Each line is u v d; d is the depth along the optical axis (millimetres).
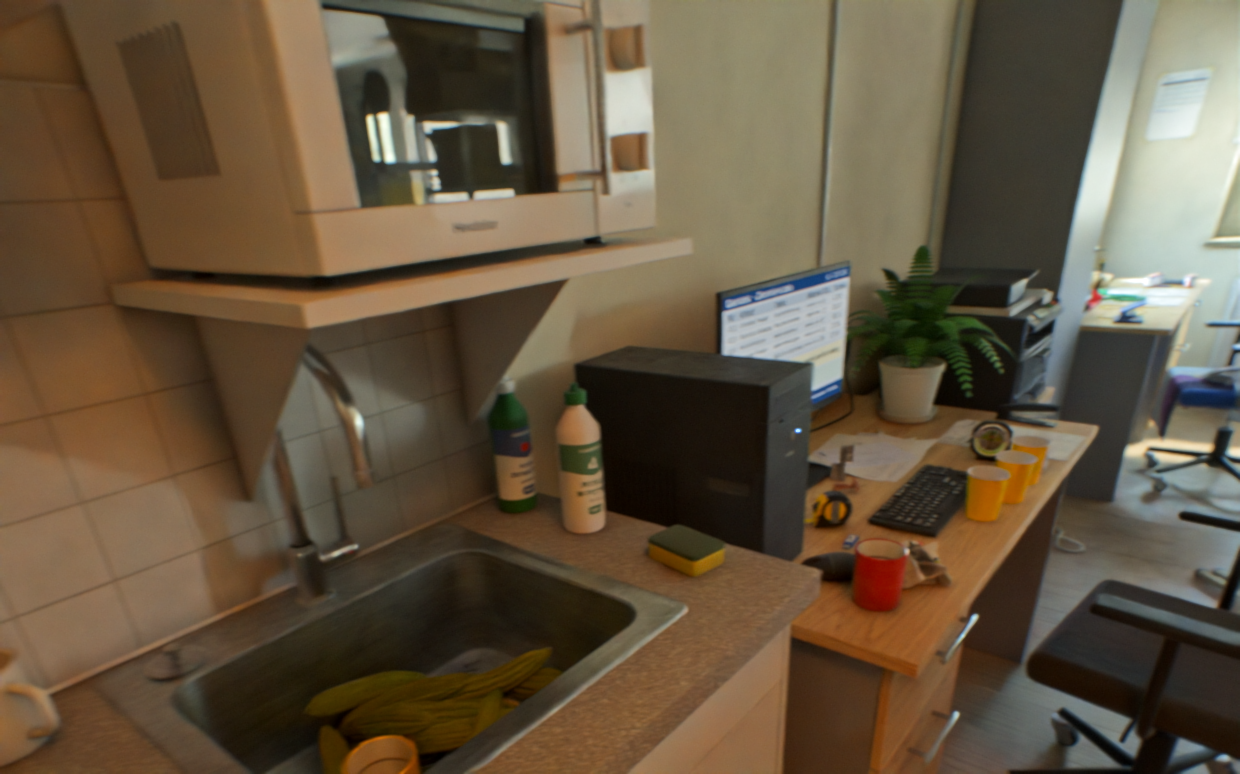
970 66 2521
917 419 2062
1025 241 2610
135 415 863
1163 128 4060
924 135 2413
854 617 1211
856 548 1215
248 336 820
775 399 1156
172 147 692
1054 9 2338
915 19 2156
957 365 1828
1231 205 4150
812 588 1015
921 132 2389
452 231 699
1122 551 2911
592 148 811
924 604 1234
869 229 2272
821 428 2081
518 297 1063
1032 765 1925
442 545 1160
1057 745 1985
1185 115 3991
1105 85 2333
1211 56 3860
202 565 965
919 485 1634
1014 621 2271
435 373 1170
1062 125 2428
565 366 1404
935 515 1492
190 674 882
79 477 836
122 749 771
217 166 656
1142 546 2938
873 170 2193
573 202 807
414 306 661
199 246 733
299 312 589
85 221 784
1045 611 2564
